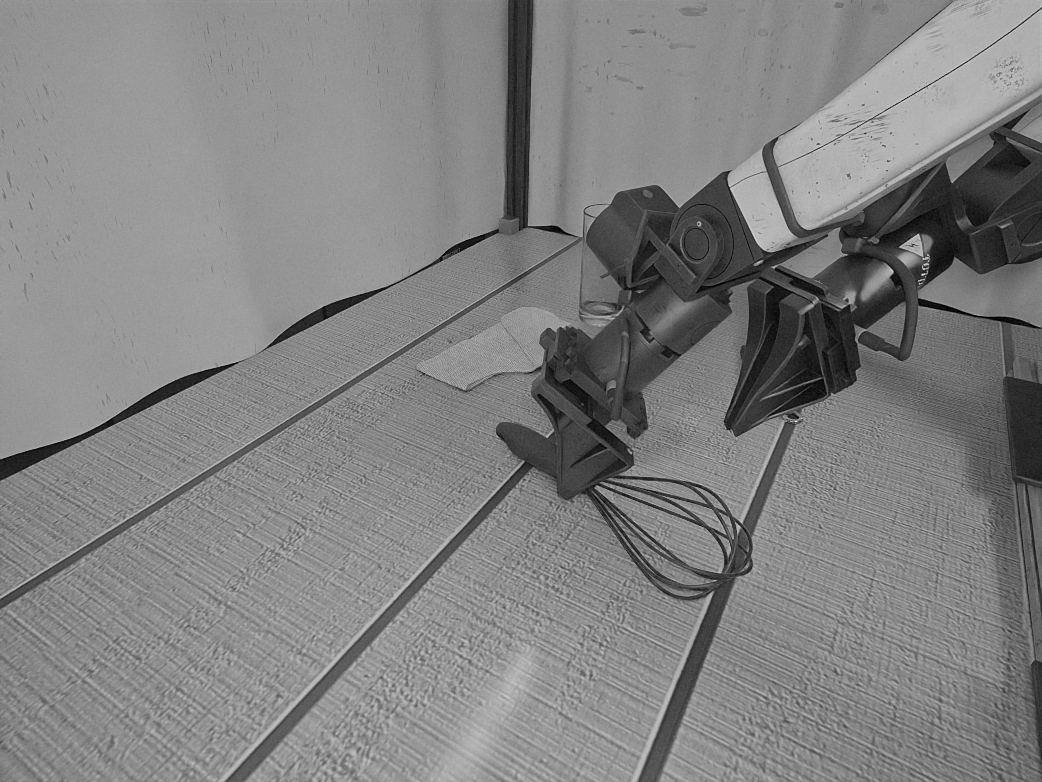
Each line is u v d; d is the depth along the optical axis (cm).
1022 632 46.2
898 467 61.8
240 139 70.3
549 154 116.0
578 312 90.1
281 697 40.9
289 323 84.5
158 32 59.2
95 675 42.1
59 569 49.5
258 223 75.3
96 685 41.5
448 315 88.5
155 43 59.3
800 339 48.0
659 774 37.3
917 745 39.2
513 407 69.3
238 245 72.2
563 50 107.0
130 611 46.3
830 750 38.7
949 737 39.6
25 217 55.2
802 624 46.2
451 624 45.6
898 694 41.9
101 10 56.2
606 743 38.7
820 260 100.6
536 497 57.1
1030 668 43.8
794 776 37.4
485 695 41.1
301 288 85.3
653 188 49.0
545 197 120.0
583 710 40.4
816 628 46.0
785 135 35.8
